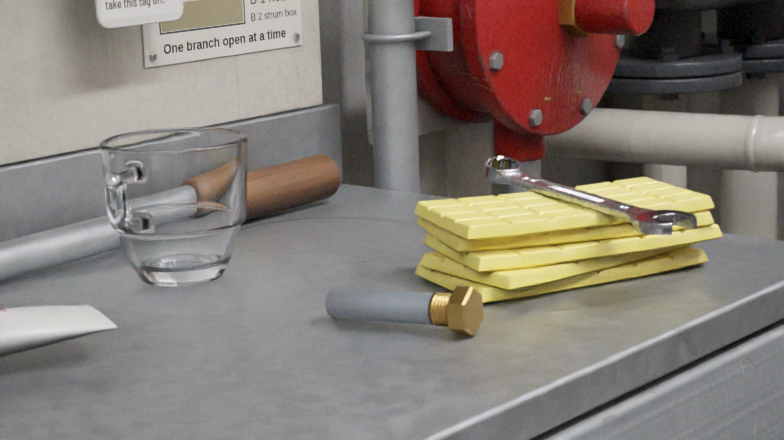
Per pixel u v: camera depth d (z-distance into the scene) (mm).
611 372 776
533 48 1260
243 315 872
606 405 788
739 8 1641
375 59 1195
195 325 856
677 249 947
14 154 1005
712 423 854
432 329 834
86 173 1044
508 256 876
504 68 1242
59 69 1024
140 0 1020
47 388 758
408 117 1201
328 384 750
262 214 1106
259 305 891
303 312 874
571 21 1259
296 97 1189
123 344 826
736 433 875
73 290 938
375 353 796
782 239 2403
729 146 1417
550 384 741
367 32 1206
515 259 878
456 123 1345
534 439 745
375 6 1185
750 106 1661
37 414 722
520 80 1258
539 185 949
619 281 916
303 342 818
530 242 891
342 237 1050
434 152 1360
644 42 1526
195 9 1103
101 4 997
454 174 1361
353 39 1536
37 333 777
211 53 1119
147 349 816
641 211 868
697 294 883
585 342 802
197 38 1108
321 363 782
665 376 829
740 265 943
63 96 1028
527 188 960
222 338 830
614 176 2018
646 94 1552
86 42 1038
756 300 880
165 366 786
